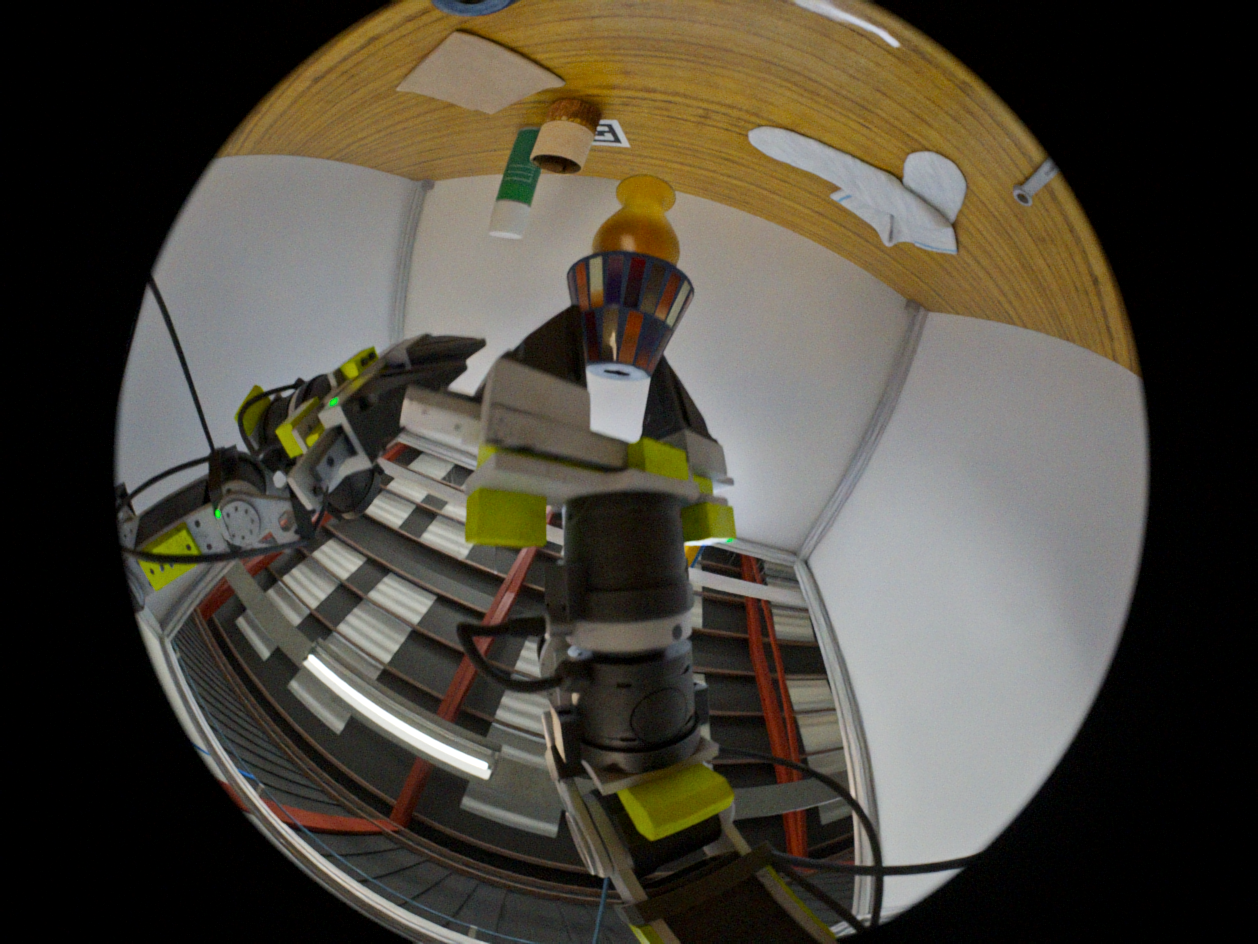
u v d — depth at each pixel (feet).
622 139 1.017
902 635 1.233
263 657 5.627
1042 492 0.529
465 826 5.078
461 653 12.924
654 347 0.524
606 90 0.607
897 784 0.610
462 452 2.720
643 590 0.361
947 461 1.274
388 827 2.803
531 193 1.181
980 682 0.549
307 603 10.160
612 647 0.340
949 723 0.587
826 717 13.198
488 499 0.356
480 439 0.307
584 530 0.399
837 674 1.539
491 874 3.078
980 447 1.010
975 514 0.978
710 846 0.260
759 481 2.455
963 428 1.162
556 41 0.299
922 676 0.938
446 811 5.353
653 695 0.323
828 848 4.638
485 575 18.316
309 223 0.838
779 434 2.255
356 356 0.474
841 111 0.364
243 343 0.743
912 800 0.439
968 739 0.411
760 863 0.168
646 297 0.471
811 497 2.446
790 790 5.054
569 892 3.185
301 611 9.482
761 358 2.031
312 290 1.172
